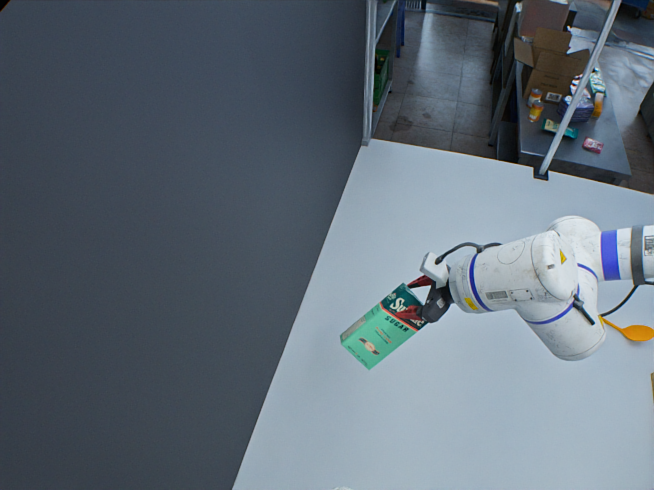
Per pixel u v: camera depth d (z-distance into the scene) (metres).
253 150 0.669
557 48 1.887
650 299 1.217
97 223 0.369
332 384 1.077
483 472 0.957
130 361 0.467
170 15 0.387
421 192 1.460
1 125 0.247
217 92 0.518
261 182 0.732
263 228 0.790
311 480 0.950
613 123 1.837
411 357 1.118
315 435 1.006
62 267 0.338
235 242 0.681
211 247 0.604
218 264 0.638
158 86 0.403
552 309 0.554
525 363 1.106
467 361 1.111
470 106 3.166
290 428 1.016
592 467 0.955
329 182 1.229
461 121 3.052
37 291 0.316
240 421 0.900
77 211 0.341
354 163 1.547
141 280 0.457
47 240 0.315
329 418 1.029
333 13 0.892
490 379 1.083
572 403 1.044
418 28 3.943
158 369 0.531
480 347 1.133
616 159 1.687
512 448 0.986
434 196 1.449
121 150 0.376
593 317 0.585
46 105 0.280
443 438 1.001
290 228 0.955
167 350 0.544
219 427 0.785
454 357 1.117
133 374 0.477
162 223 0.472
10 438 0.309
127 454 0.493
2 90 0.238
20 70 0.247
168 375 0.559
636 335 1.133
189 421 0.652
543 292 0.522
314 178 1.061
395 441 0.998
